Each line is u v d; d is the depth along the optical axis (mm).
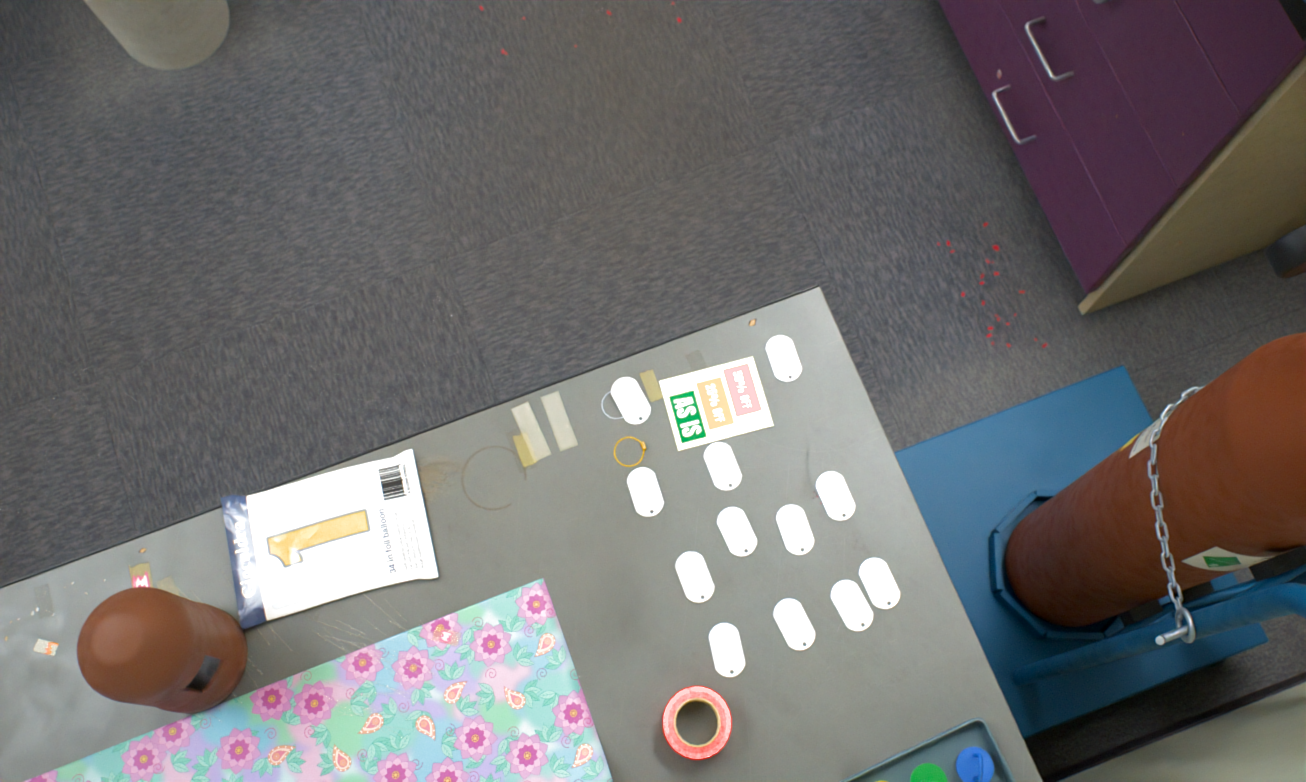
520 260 2235
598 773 1189
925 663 1228
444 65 2348
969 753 1188
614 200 2268
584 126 2311
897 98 2325
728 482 1279
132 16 2174
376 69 2346
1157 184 1789
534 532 1266
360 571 1248
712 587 1248
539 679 1224
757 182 2278
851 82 2335
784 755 1204
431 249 2242
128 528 2099
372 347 2189
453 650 1233
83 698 1222
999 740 1207
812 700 1218
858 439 1293
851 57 2350
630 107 2322
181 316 2206
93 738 1212
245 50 2357
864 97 2326
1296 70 1472
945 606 1244
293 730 1212
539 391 1309
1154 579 1504
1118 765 1797
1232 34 1524
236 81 2338
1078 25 1846
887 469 1284
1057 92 1971
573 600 1246
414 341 2192
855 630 1236
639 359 1319
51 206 2266
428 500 1276
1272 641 2041
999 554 1916
